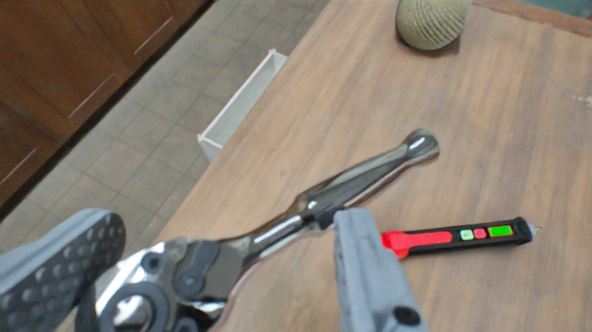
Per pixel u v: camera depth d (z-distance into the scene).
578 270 0.271
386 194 0.307
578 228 0.288
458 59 0.386
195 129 1.453
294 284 0.271
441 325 0.254
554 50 0.389
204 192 0.312
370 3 0.437
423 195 0.306
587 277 0.268
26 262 0.071
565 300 0.261
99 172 1.362
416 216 0.296
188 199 0.309
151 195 1.307
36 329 0.070
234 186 0.315
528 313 0.257
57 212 1.282
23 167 1.226
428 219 0.295
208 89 1.561
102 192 1.318
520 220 0.270
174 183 1.330
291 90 0.369
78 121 1.356
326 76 0.378
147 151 1.405
